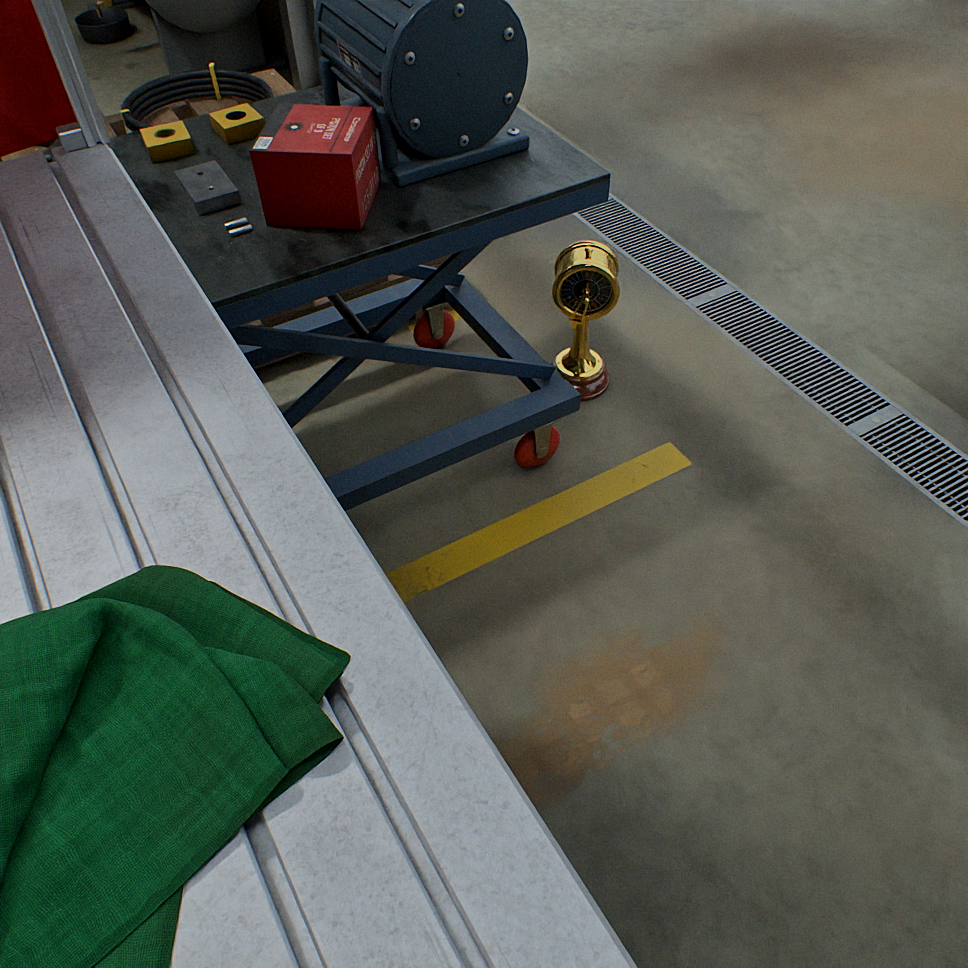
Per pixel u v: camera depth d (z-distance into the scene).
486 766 0.369
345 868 0.342
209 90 2.408
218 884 0.338
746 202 2.276
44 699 0.356
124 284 0.622
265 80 2.507
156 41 3.116
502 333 1.643
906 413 1.715
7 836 0.328
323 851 0.346
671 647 1.360
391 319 1.288
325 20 1.192
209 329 0.582
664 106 2.676
